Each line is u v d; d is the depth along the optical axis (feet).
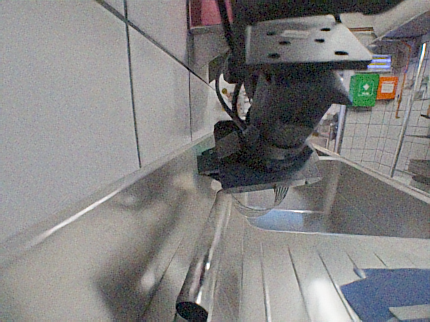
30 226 0.254
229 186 0.505
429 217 1.086
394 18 5.021
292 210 2.740
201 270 0.557
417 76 4.220
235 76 0.646
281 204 2.763
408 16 4.627
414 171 4.575
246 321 0.484
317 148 3.244
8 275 0.191
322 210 2.638
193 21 1.068
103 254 0.355
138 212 0.493
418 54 5.408
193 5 1.048
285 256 0.737
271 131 0.394
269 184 0.518
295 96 0.272
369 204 1.708
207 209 1.173
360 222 1.824
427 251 0.690
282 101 0.316
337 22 0.307
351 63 0.230
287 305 0.525
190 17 1.009
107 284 0.363
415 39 5.347
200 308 0.522
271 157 0.460
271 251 0.773
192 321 0.484
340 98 0.255
